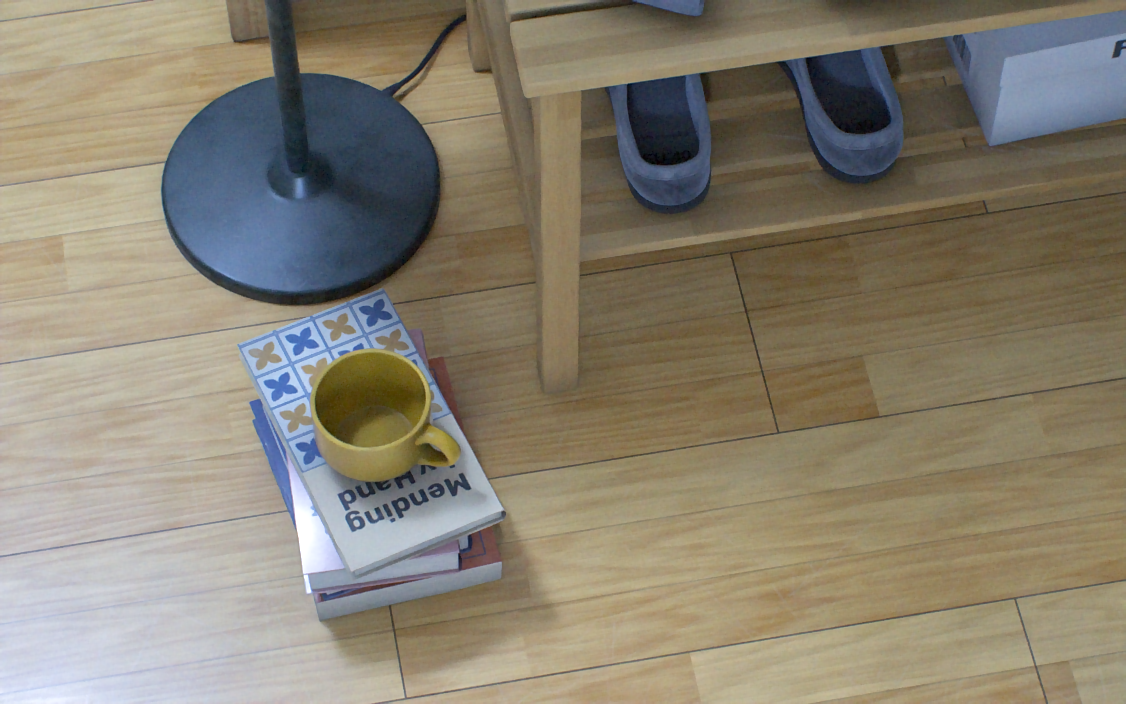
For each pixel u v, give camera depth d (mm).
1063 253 2639
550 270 2402
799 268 2631
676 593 2454
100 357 2582
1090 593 2453
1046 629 2435
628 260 2636
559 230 2357
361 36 2775
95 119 2723
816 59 2550
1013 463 2521
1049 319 2601
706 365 2576
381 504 2367
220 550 2477
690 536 2483
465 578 2443
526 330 2596
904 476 2515
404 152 2679
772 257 2638
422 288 2621
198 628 2438
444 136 2712
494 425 2543
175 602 2451
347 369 2374
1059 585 2457
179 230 2635
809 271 2629
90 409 2553
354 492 2373
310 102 2709
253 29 2760
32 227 2658
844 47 2203
